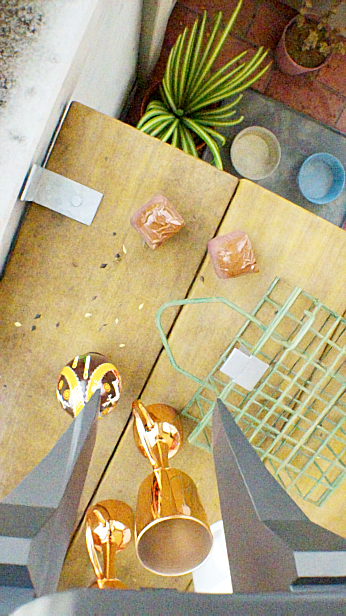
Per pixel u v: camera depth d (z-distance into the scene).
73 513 0.140
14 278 0.295
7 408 0.319
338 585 0.097
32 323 0.305
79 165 0.281
